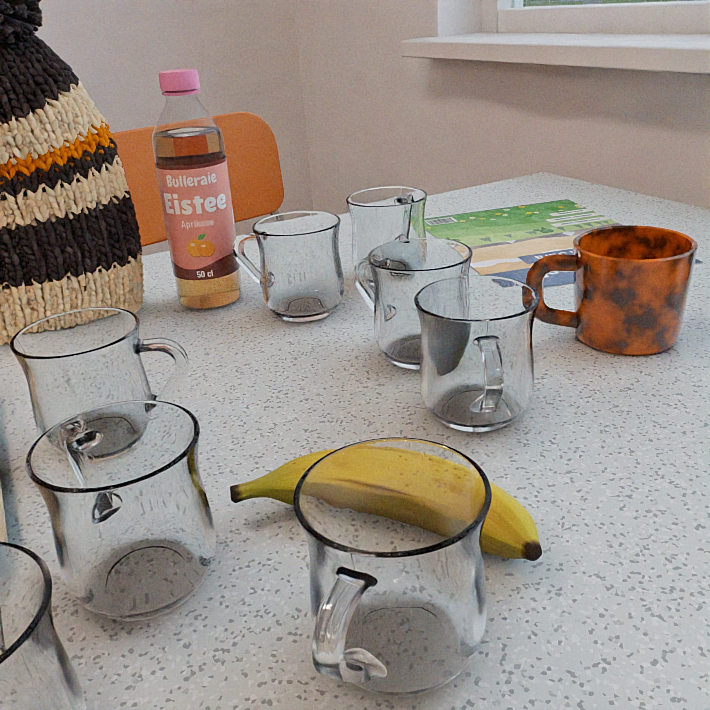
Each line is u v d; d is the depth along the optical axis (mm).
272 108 2158
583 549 390
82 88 656
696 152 1088
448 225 928
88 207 667
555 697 311
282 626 357
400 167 1814
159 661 343
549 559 385
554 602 358
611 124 1212
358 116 1930
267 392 570
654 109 1132
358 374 586
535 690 315
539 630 343
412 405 537
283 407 548
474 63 1472
